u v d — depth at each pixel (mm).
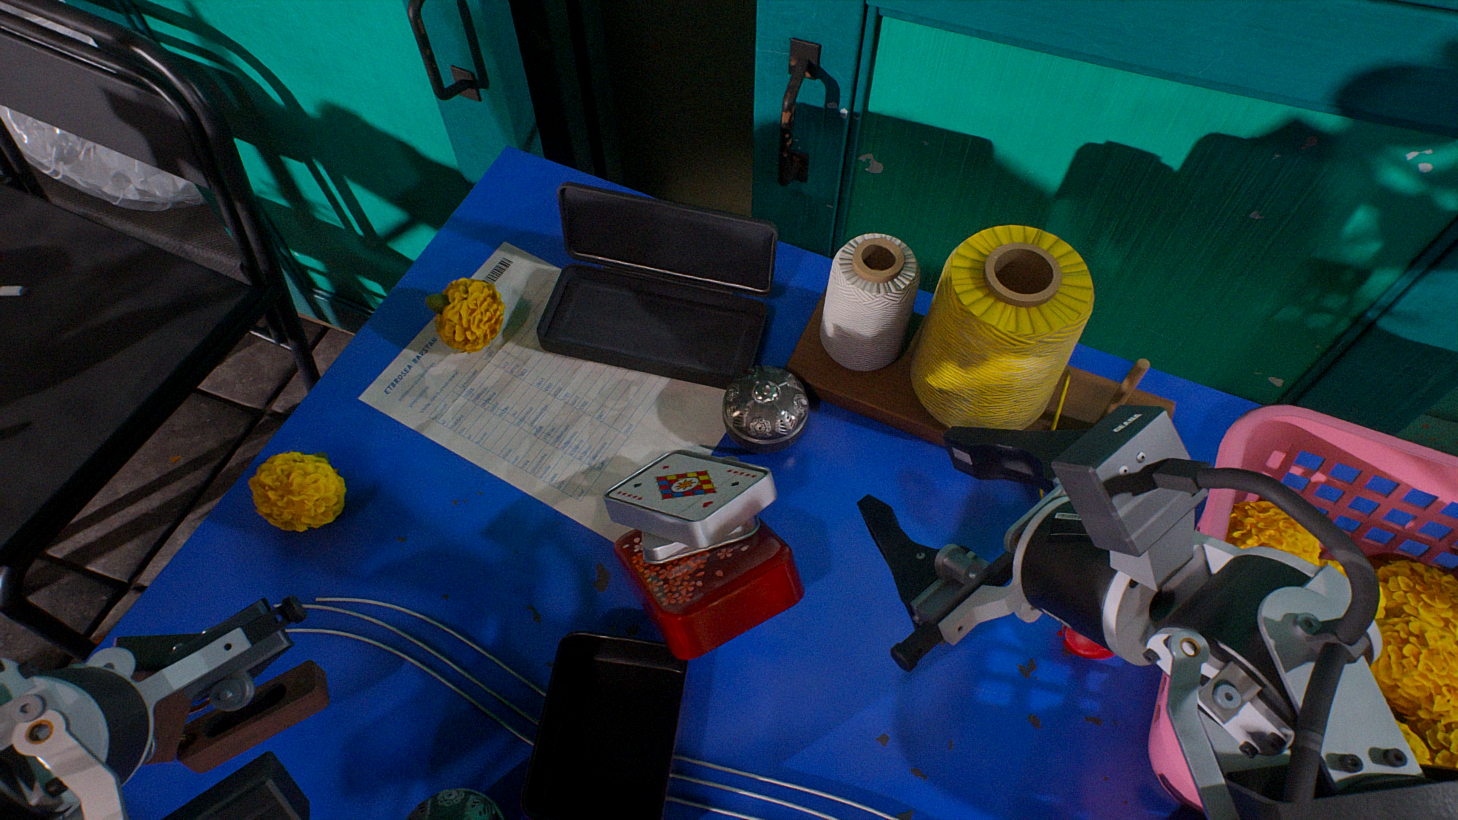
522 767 581
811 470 681
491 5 809
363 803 572
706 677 608
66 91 1082
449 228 791
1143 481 375
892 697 603
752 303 734
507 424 698
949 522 662
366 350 730
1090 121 713
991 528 660
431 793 574
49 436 1048
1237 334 836
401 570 643
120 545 1454
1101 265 824
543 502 668
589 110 1068
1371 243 720
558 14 915
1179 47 635
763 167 852
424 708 598
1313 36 603
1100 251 811
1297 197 708
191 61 1069
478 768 581
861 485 676
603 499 618
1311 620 356
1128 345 893
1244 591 378
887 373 701
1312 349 822
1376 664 557
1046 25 653
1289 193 708
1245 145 688
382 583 638
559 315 738
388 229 1187
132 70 1006
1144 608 417
